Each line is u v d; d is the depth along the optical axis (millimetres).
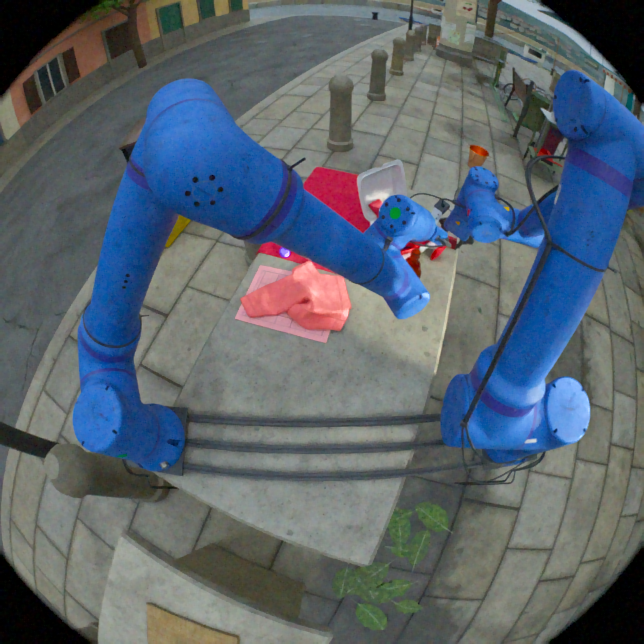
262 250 1098
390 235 727
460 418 549
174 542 1273
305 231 396
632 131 152
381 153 2710
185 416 808
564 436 480
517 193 2494
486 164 2706
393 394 857
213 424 825
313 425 803
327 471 764
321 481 752
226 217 307
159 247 462
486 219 709
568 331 368
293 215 351
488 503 1338
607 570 811
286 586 1075
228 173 266
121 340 586
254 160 284
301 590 1077
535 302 388
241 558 1243
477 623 952
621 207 231
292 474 744
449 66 4817
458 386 597
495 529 1258
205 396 863
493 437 525
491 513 1307
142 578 584
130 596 540
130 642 414
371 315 974
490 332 1812
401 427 813
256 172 290
